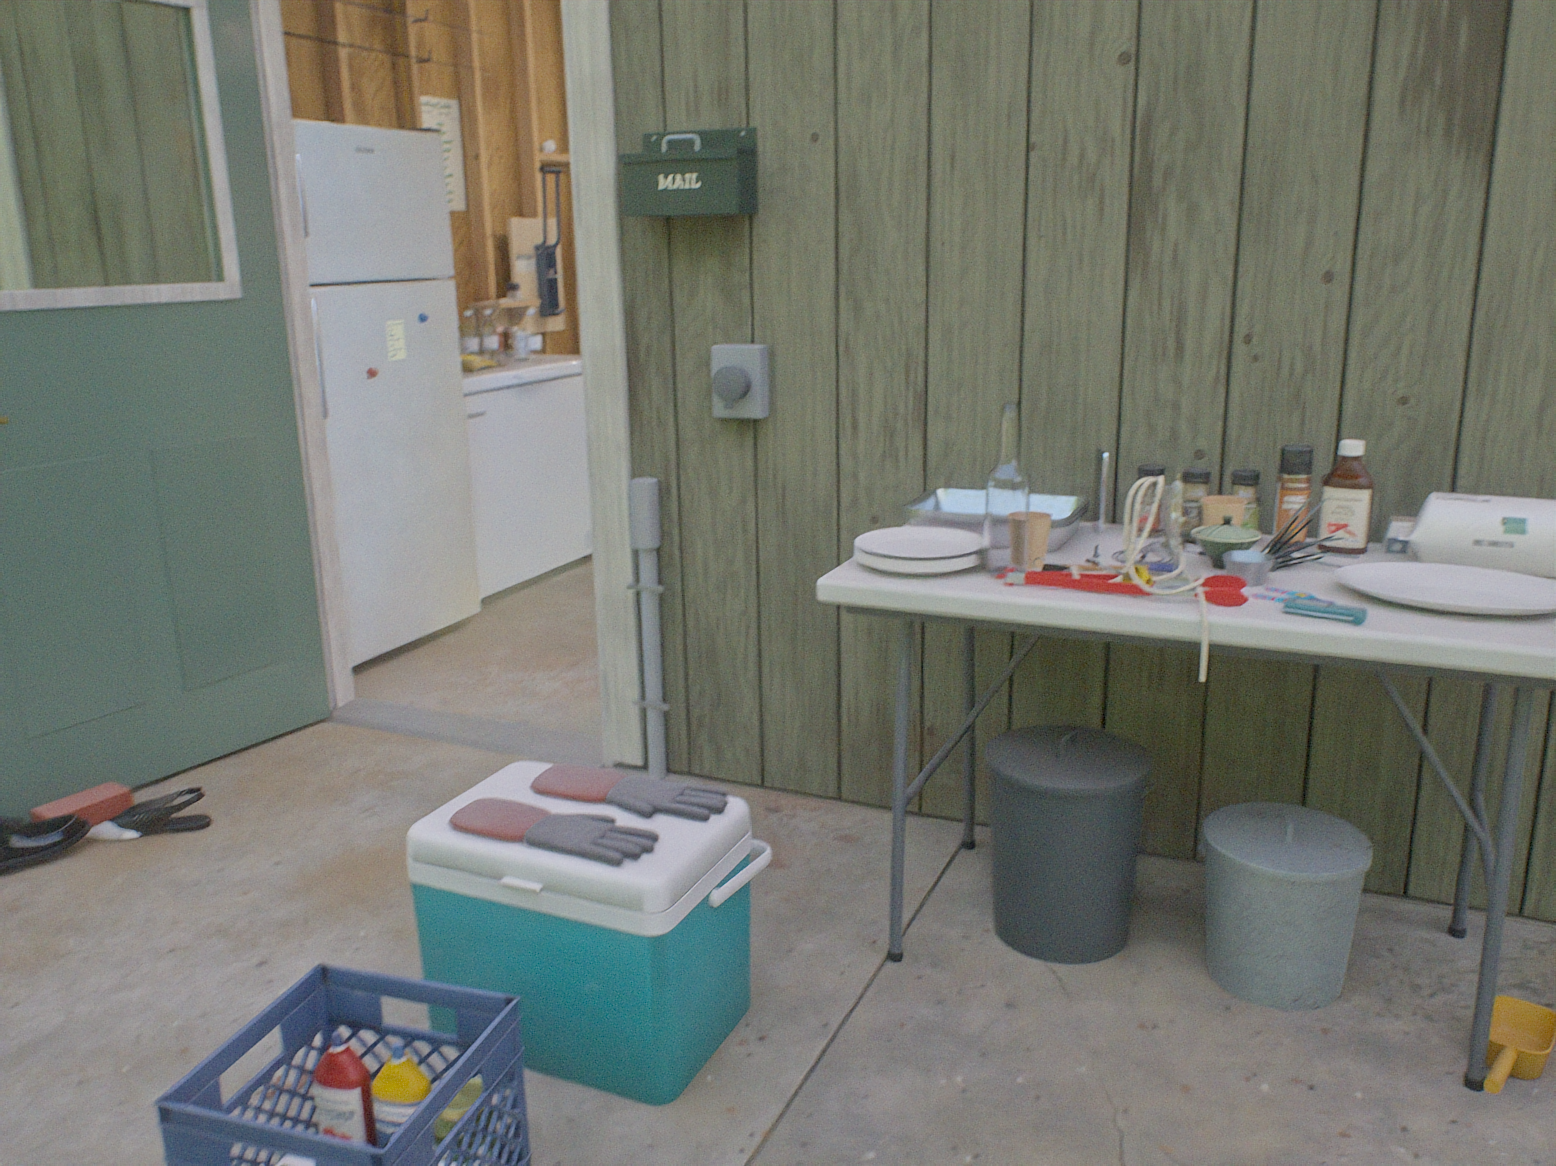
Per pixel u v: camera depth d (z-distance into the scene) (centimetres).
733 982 216.9
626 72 283.2
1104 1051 211.5
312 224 367.2
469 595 448.8
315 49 476.2
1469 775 246.5
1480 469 233.1
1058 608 204.2
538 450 497.3
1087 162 248.2
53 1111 201.4
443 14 538.4
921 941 245.5
